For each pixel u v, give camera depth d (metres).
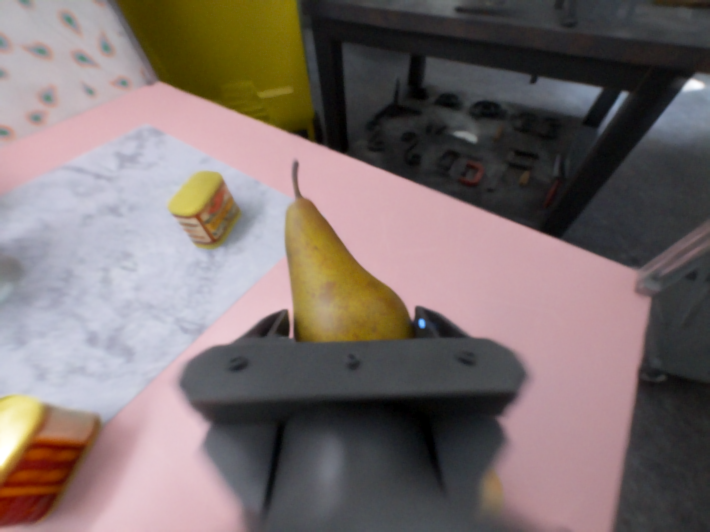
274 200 0.540
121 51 0.810
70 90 0.764
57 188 0.599
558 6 0.793
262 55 1.434
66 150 0.690
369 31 0.978
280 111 1.648
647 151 1.692
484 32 0.786
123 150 0.673
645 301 0.384
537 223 1.140
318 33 1.081
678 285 1.038
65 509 0.286
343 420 0.094
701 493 0.796
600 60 0.716
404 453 0.090
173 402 0.340
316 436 0.093
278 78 1.532
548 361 0.345
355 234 0.481
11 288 0.446
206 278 0.442
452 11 0.831
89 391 0.351
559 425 0.306
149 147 0.674
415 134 1.539
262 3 1.283
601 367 0.338
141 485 0.295
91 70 0.779
